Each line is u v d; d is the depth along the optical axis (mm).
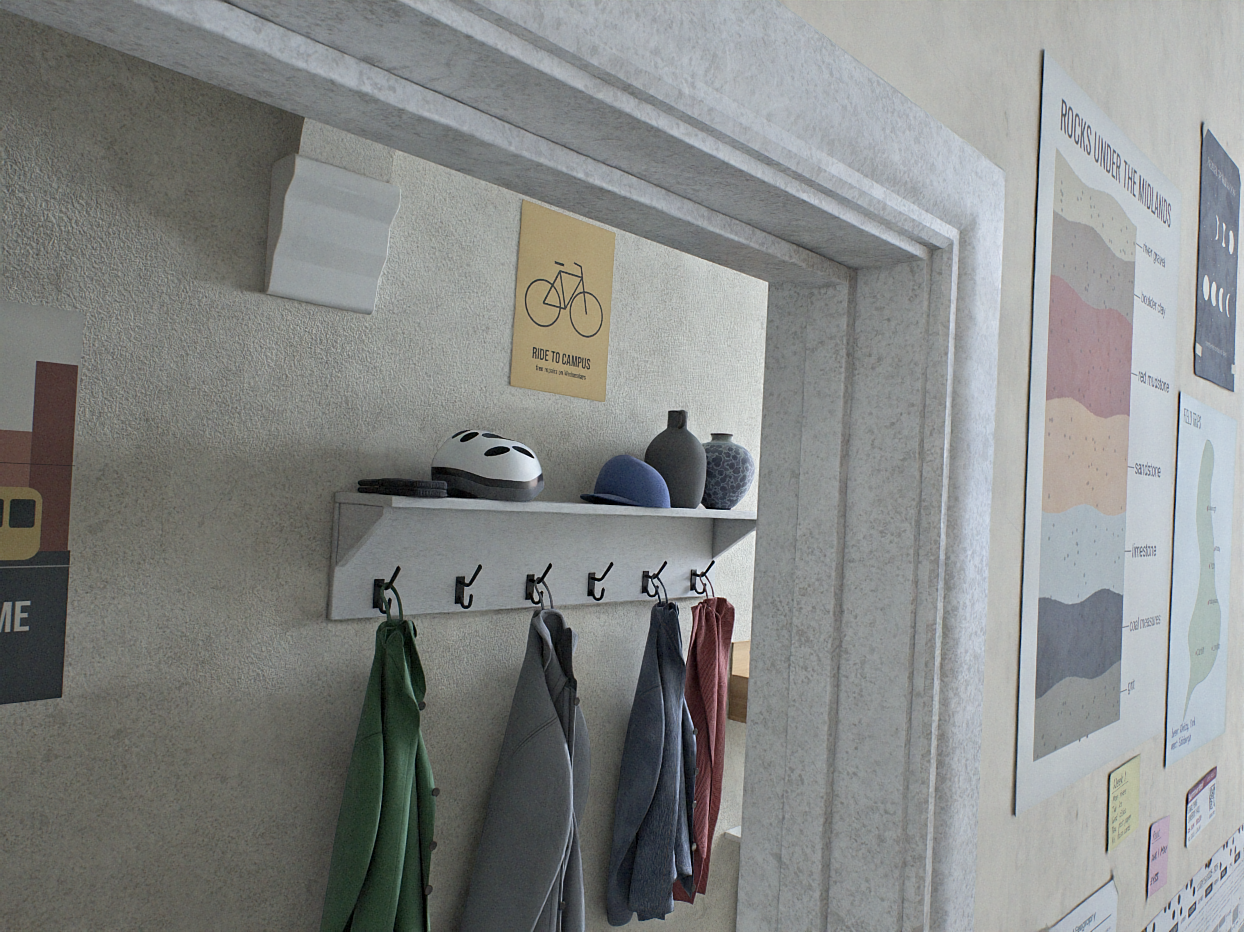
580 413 2171
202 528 1546
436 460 1750
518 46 339
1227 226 1179
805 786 604
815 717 602
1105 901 863
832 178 479
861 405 605
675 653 2237
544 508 1830
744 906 646
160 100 1486
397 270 1807
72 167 1397
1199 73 1064
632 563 2284
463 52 337
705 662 2373
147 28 307
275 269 1602
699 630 2364
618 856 2179
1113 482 860
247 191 1590
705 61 393
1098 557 832
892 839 572
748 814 648
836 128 468
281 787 1656
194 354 1532
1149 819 974
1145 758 958
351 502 1673
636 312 2304
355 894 1608
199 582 1545
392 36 328
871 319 603
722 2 397
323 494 1703
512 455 1779
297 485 1666
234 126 1572
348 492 1716
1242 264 1254
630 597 2281
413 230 1832
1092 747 828
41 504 1375
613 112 382
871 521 595
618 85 375
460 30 321
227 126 1564
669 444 2197
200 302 1537
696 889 2383
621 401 2271
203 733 1554
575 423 2160
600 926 2254
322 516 1703
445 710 1910
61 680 1398
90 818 1432
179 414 1516
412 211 1829
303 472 1674
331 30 326
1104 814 862
